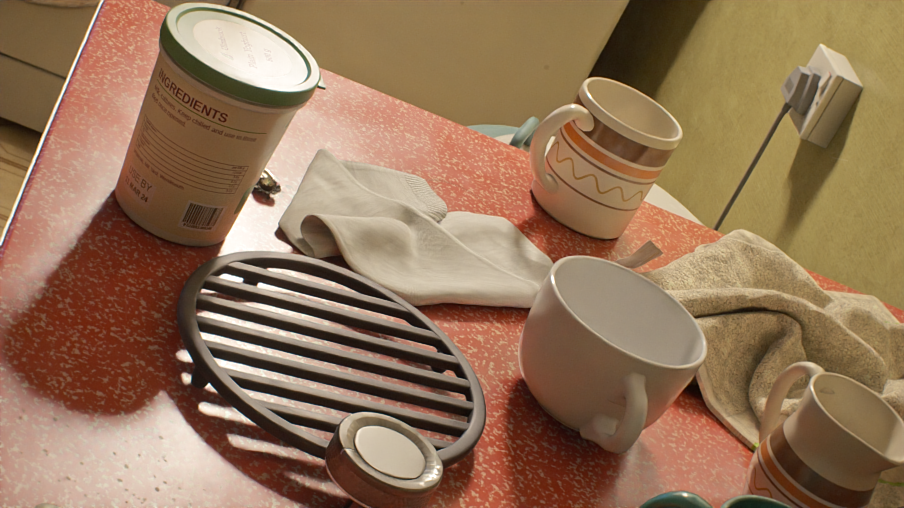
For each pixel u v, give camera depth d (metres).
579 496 0.913
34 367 0.792
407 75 2.380
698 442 1.023
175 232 0.937
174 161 0.913
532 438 0.942
